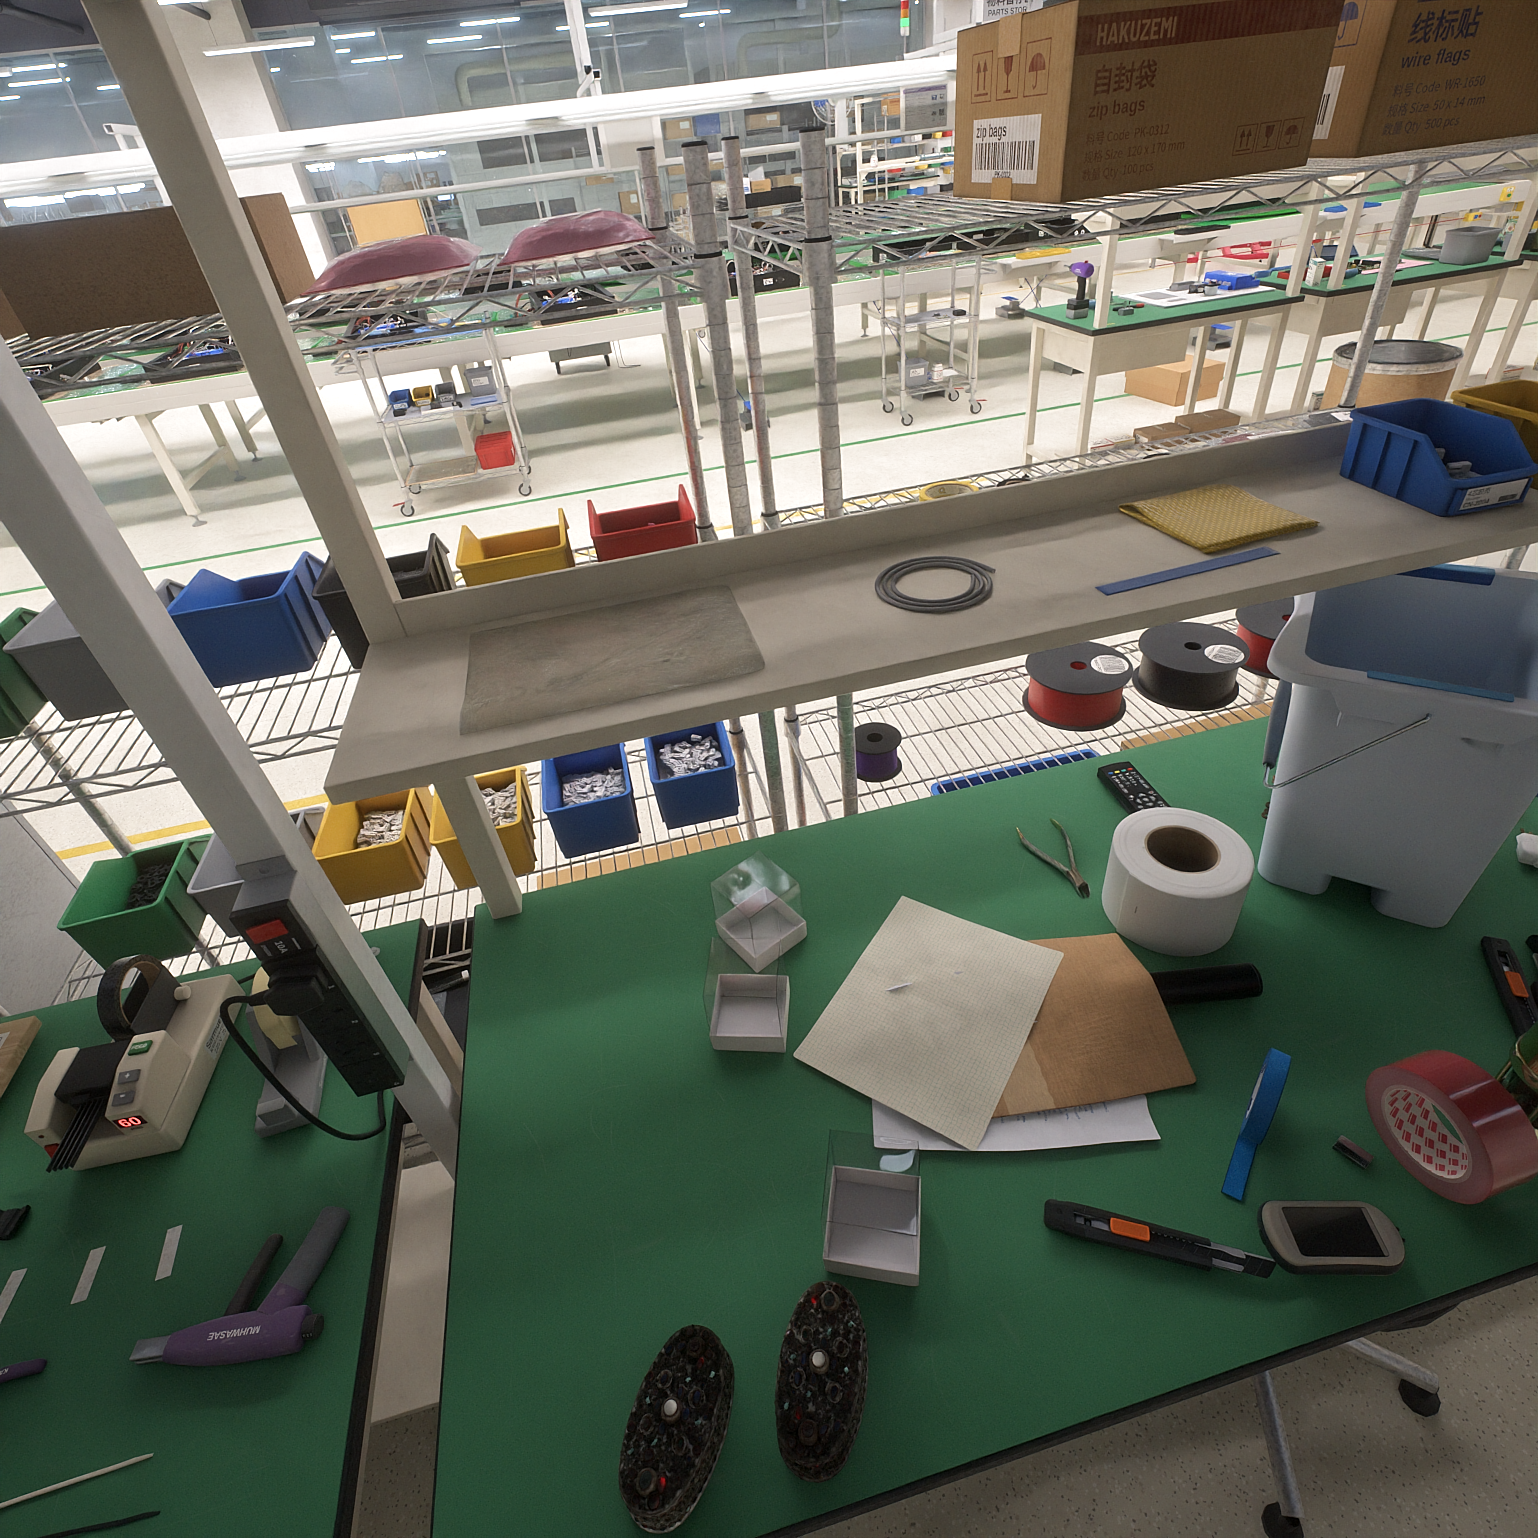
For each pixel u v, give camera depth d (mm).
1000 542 931
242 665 1136
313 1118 799
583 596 910
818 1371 655
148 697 591
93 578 539
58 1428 719
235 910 670
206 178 644
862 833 1217
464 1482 662
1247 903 1045
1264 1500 1143
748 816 1841
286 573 1296
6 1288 817
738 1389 693
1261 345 5927
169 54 609
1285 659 885
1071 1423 654
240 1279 803
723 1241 787
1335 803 954
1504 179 6618
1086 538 917
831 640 792
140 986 999
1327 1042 887
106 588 544
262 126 11268
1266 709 1917
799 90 4866
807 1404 643
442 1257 1325
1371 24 972
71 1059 902
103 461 6576
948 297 8640
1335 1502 1135
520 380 7457
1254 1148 807
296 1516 655
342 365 4286
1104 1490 1168
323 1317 761
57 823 2704
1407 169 3383
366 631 877
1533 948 948
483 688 785
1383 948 973
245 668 1140
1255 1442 1193
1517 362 5039
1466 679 1052
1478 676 1043
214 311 903
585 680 778
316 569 1247
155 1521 662
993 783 1278
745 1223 798
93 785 2863
